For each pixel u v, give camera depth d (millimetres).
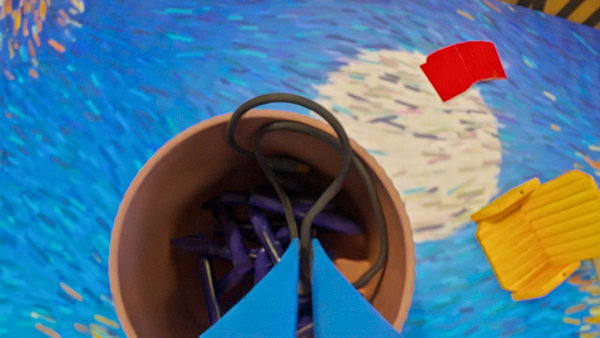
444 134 370
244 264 217
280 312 109
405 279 163
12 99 379
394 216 181
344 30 405
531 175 358
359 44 400
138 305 176
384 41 402
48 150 361
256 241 275
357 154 181
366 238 291
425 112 377
